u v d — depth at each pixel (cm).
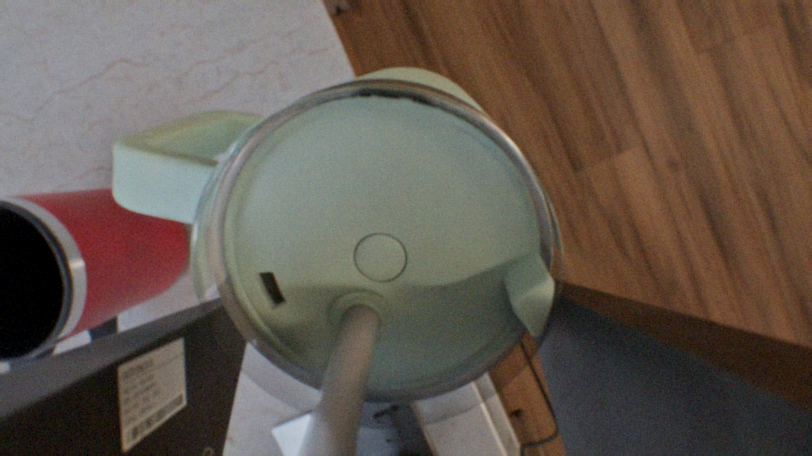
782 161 120.2
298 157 10.3
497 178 10.4
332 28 40.0
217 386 10.6
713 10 116.7
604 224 124.1
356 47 121.6
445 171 10.3
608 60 119.3
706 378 5.4
